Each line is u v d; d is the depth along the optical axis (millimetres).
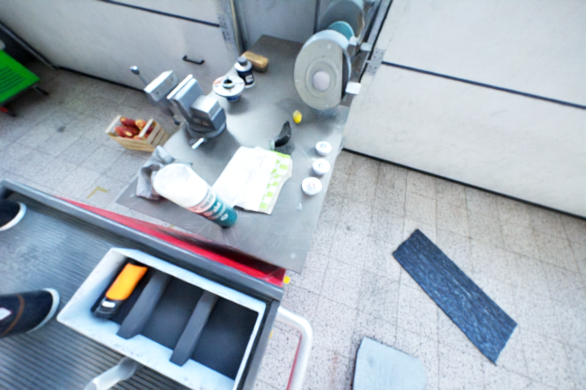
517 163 1185
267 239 455
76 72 2023
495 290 1196
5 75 1584
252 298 278
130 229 311
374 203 1452
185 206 284
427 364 1015
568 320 1133
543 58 731
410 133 1257
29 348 251
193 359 242
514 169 1232
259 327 270
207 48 1204
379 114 1208
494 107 944
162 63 1462
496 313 1127
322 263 1236
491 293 1187
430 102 1029
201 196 286
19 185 339
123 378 225
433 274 1217
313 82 535
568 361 1042
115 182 1459
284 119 648
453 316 1113
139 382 239
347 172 1578
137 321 241
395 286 1187
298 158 572
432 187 1538
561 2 604
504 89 862
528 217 1442
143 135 1469
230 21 977
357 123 1335
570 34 656
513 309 1150
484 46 757
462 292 1174
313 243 1294
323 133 623
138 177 522
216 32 1088
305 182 508
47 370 242
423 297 1164
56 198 337
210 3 961
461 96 950
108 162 1542
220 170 542
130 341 234
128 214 1344
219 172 539
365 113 1237
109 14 1226
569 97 809
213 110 518
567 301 1181
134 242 319
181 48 1273
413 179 1568
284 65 798
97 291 265
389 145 1420
